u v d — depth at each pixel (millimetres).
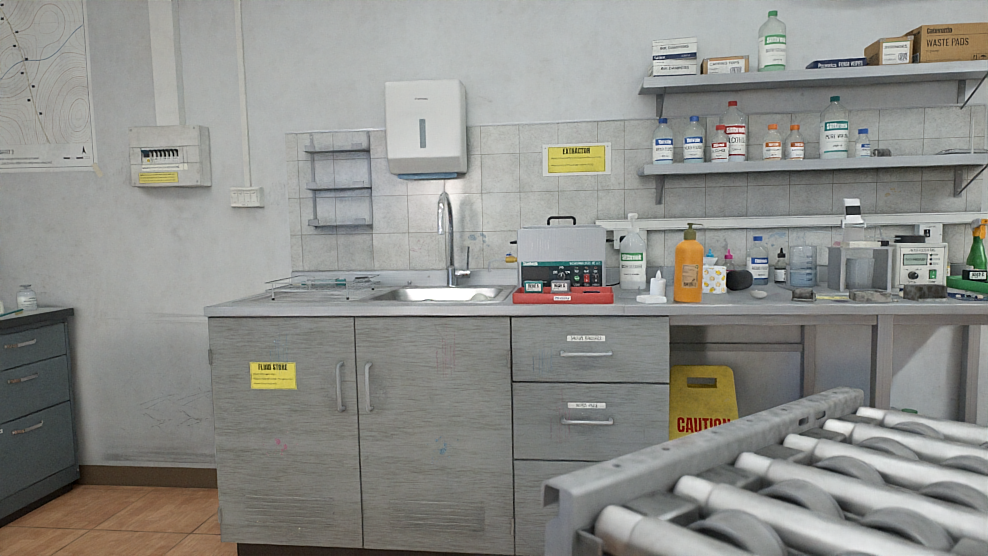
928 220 2319
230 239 2696
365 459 2018
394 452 2004
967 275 2128
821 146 2257
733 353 2480
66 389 2760
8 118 2767
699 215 2441
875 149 2206
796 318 1844
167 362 2785
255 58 2610
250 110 2633
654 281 1960
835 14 2324
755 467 929
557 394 1922
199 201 2698
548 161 2490
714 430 988
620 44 2427
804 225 2373
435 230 2575
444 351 1953
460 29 2496
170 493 2766
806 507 790
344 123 2589
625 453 1913
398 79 2545
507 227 2537
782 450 1009
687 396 2238
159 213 2725
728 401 2213
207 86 2647
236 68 2624
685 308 1841
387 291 2358
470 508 1990
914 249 2052
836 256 2048
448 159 2418
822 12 2329
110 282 2784
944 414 2405
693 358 2501
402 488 2012
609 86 2446
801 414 1124
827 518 721
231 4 2602
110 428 2849
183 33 2638
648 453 867
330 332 1994
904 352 2402
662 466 840
